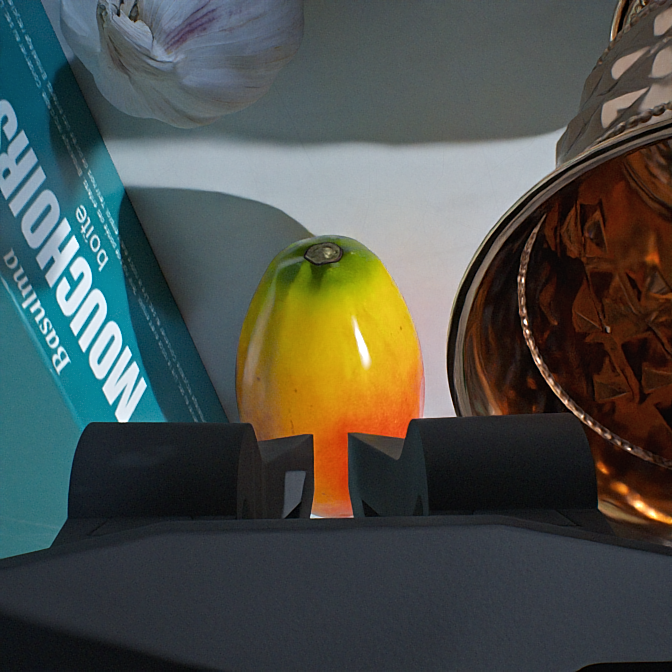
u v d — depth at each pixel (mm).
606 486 209
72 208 303
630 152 162
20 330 283
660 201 259
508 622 105
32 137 290
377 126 298
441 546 104
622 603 105
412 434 153
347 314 288
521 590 104
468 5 274
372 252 300
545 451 146
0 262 274
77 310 301
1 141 279
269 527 104
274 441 203
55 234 295
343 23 284
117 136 318
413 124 296
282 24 257
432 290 324
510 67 281
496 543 104
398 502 165
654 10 220
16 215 281
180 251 336
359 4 280
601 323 229
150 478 145
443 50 282
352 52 288
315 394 292
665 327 238
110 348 313
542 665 106
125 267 323
